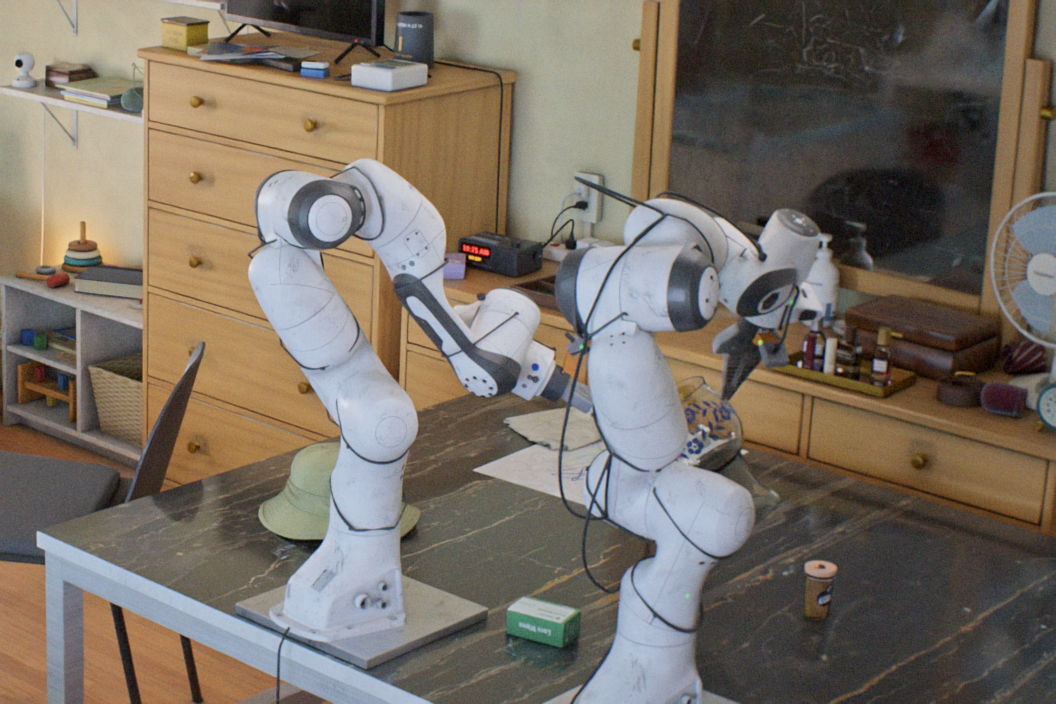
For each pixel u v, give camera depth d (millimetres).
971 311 4475
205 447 5699
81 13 6534
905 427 4150
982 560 3704
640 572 3012
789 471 4138
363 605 3390
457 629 3437
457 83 5182
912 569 3669
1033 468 3959
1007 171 4360
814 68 4666
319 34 5512
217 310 5576
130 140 6470
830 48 4628
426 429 4368
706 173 4921
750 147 4823
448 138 5215
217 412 5641
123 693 4808
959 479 4080
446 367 5007
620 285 2832
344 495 3396
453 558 3726
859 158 4622
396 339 5231
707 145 4906
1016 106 4321
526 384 3493
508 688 3240
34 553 4215
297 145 5264
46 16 6656
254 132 5365
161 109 5599
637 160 5039
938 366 4290
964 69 4402
